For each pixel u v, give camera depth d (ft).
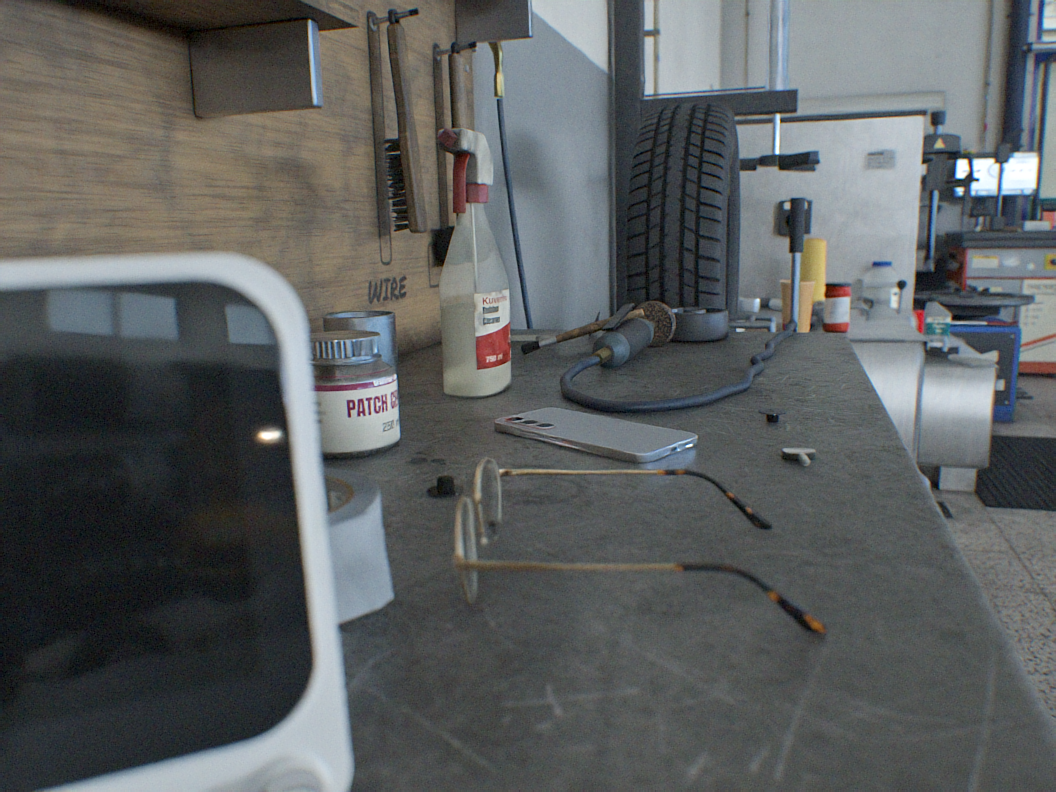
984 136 19.706
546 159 6.144
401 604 1.232
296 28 2.202
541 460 1.981
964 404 10.294
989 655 1.042
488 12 4.088
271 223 2.719
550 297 6.377
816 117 10.119
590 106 7.444
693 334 3.857
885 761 0.843
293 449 0.710
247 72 2.268
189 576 0.677
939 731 0.889
